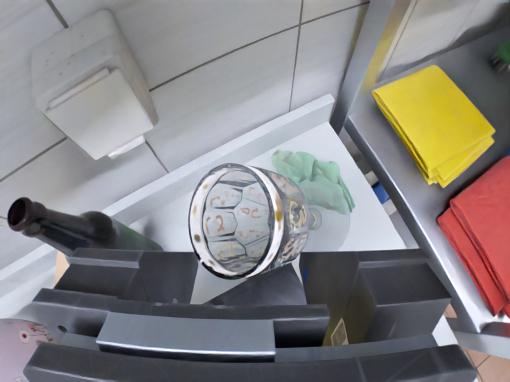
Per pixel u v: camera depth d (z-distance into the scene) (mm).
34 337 268
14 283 331
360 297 73
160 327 55
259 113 353
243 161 383
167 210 376
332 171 344
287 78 317
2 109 166
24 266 310
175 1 175
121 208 328
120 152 196
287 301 324
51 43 145
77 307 58
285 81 320
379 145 366
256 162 392
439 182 334
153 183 336
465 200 301
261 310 59
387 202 657
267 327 55
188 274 141
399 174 350
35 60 142
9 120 177
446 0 314
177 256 120
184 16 189
